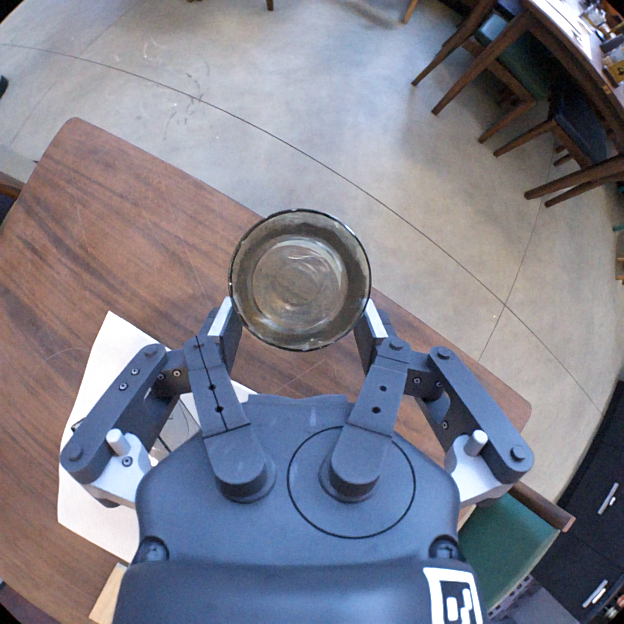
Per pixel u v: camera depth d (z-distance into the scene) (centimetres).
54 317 23.5
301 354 27.7
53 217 22.8
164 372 9.5
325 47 97.7
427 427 30.3
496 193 113.1
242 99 94.7
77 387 24.3
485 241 113.0
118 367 25.0
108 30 78.9
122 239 24.5
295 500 5.5
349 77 100.2
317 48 97.2
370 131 102.9
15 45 62.9
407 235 107.2
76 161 22.8
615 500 92.5
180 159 93.0
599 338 132.5
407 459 6.5
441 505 5.3
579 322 127.2
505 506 34.2
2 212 24.6
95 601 24.6
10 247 21.8
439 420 9.7
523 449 6.1
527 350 120.2
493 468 6.4
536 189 107.1
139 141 89.6
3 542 21.1
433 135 107.1
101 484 5.5
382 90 102.7
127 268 24.8
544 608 101.8
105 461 6.0
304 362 27.8
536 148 117.2
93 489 5.5
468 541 36.1
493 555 30.5
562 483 136.9
